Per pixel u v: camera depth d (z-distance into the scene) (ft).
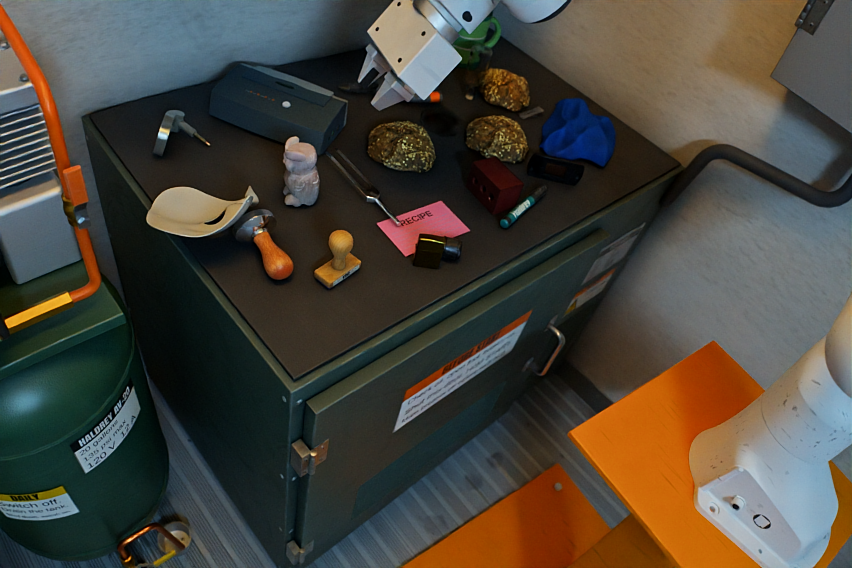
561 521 4.866
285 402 2.383
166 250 2.772
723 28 3.470
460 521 4.740
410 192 3.158
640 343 4.949
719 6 3.429
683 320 4.549
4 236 2.234
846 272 3.505
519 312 3.320
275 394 2.438
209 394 3.365
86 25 2.794
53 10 2.632
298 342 2.403
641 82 4.020
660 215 4.328
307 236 2.793
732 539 2.412
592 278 4.236
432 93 3.655
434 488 4.870
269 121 3.123
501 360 3.759
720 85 3.636
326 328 2.476
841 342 1.682
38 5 2.572
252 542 4.318
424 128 3.563
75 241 2.501
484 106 3.863
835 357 1.710
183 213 2.694
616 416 2.706
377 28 2.605
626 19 3.909
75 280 2.525
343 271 2.624
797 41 2.804
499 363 3.776
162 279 3.067
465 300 2.859
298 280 2.611
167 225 2.485
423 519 4.695
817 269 3.641
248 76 3.226
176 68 3.317
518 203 3.290
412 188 3.182
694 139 3.910
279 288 2.560
